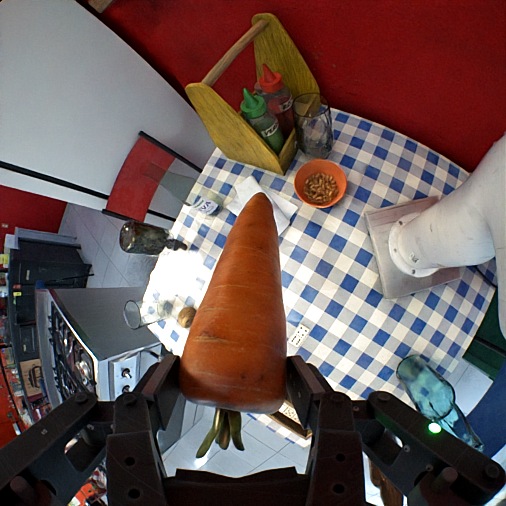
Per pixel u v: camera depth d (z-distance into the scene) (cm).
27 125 22.8
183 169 82.8
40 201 192.0
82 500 164.2
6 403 189.3
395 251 31.6
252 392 7.2
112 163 53.5
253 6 18.1
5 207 141.3
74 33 15.9
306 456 100.5
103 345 48.3
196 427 132.9
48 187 37.9
